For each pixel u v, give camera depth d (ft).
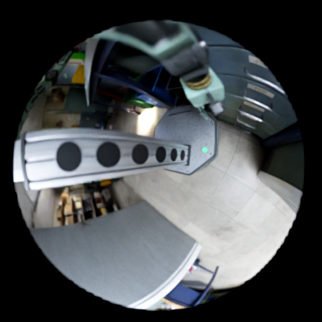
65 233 0.926
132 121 4.548
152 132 3.426
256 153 1.090
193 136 1.467
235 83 0.340
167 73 1.547
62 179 0.276
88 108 4.188
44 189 2.759
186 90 0.446
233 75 0.262
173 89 1.268
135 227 2.545
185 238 2.369
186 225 2.604
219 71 0.319
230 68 0.201
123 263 1.103
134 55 1.084
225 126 1.585
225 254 1.273
